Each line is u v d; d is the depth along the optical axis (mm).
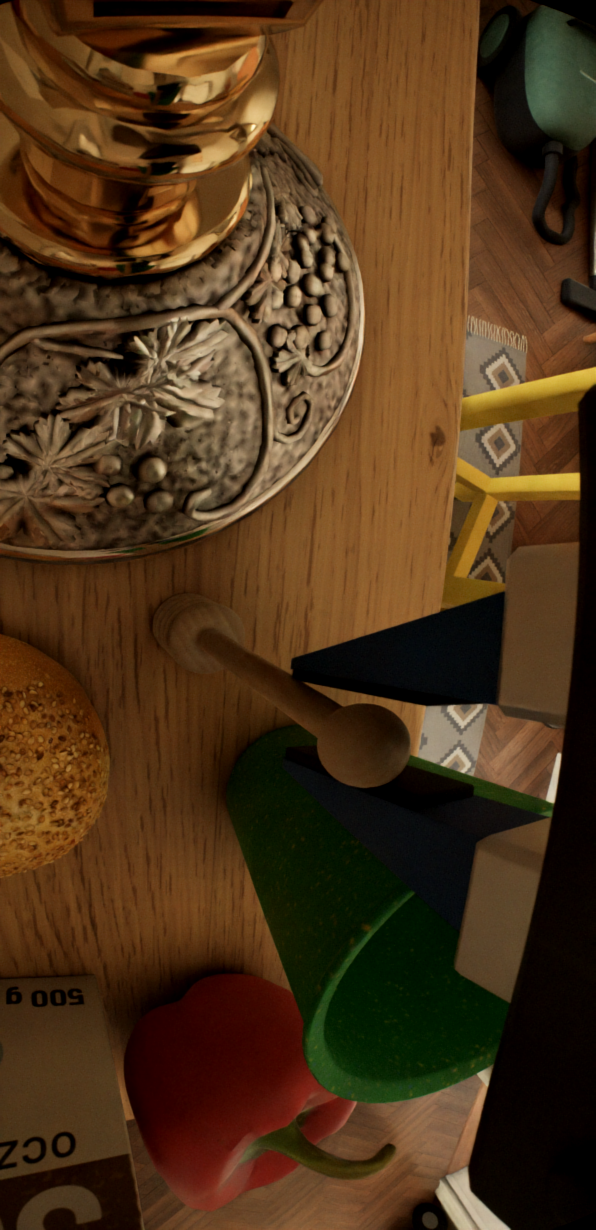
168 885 186
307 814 127
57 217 75
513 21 954
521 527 1373
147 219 80
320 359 142
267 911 123
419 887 68
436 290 181
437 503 197
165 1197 1420
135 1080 153
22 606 152
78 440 114
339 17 147
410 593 199
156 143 57
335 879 102
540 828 62
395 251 172
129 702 169
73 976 177
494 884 56
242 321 110
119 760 171
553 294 1291
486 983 54
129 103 51
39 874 168
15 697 129
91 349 97
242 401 128
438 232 177
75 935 176
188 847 186
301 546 180
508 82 1017
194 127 58
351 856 104
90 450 117
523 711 57
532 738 1536
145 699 171
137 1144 1327
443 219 177
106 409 110
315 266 128
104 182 69
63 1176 105
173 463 130
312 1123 161
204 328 103
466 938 58
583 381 617
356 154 160
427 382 186
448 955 140
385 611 197
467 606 67
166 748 176
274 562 178
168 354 104
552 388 663
